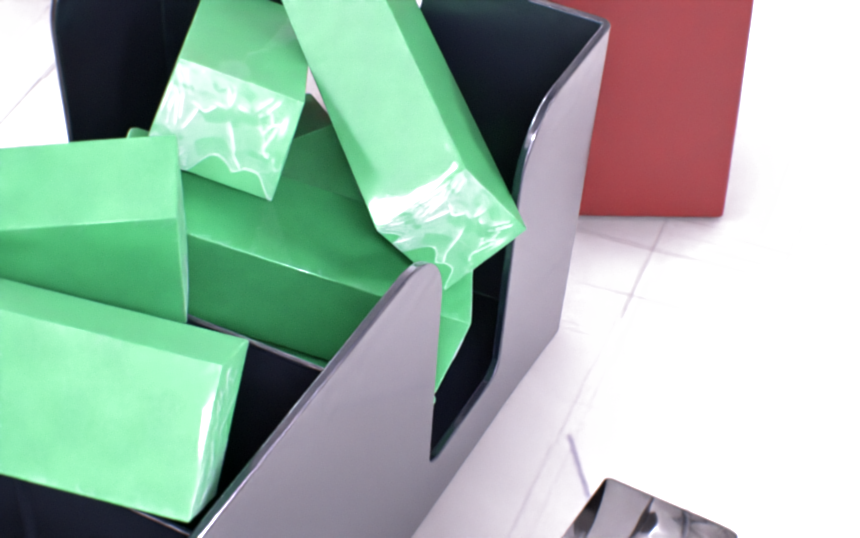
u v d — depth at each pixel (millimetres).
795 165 615
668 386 538
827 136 627
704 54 550
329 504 420
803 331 556
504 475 511
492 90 518
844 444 522
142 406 355
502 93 516
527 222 482
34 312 358
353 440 419
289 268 454
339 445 411
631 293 567
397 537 478
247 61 461
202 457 356
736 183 607
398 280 413
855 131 629
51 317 358
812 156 619
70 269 396
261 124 448
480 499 505
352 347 397
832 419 529
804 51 664
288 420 381
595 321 558
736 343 552
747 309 563
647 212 589
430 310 435
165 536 371
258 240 456
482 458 516
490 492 507
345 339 469
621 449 519
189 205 455
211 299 461
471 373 534
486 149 478
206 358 355
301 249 459
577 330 555
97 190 395
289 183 475
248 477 369
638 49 549
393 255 471
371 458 435
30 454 357
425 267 421
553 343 550
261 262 453
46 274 396
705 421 528
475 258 464
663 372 542
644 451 519
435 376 458
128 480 357
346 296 459
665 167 578
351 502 433
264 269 455
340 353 396
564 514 501
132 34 549
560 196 502
